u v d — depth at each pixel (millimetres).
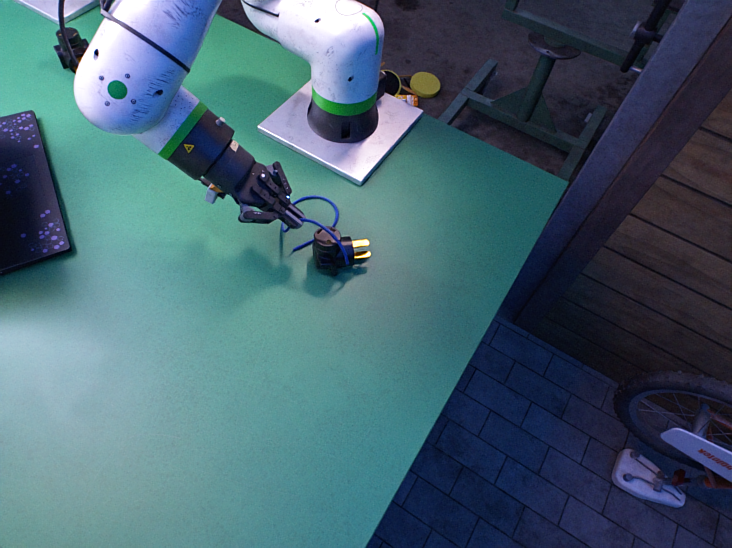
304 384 806
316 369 821
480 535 1498
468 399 1717
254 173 826
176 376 798
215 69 1199
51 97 1109
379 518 711
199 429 757
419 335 867
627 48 2896
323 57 933
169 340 829
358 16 894
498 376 1770
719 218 1159
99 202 967
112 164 1020
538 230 1010
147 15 566
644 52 1714
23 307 841
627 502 1578
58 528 676
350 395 802
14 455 720
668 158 1125
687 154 1096
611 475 1618
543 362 1811
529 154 2374
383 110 1142
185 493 710
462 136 1139
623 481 1567
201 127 741
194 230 949
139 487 709
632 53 1188
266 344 838
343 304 888
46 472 711
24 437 733
